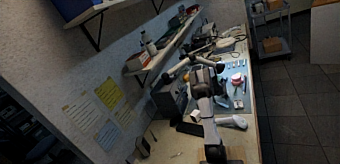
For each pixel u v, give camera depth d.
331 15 1.664
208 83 0.620
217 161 0.637
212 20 2.920
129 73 1.002
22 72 0.593
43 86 0.644
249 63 1.301
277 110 1.691
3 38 0.561
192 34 2.211
